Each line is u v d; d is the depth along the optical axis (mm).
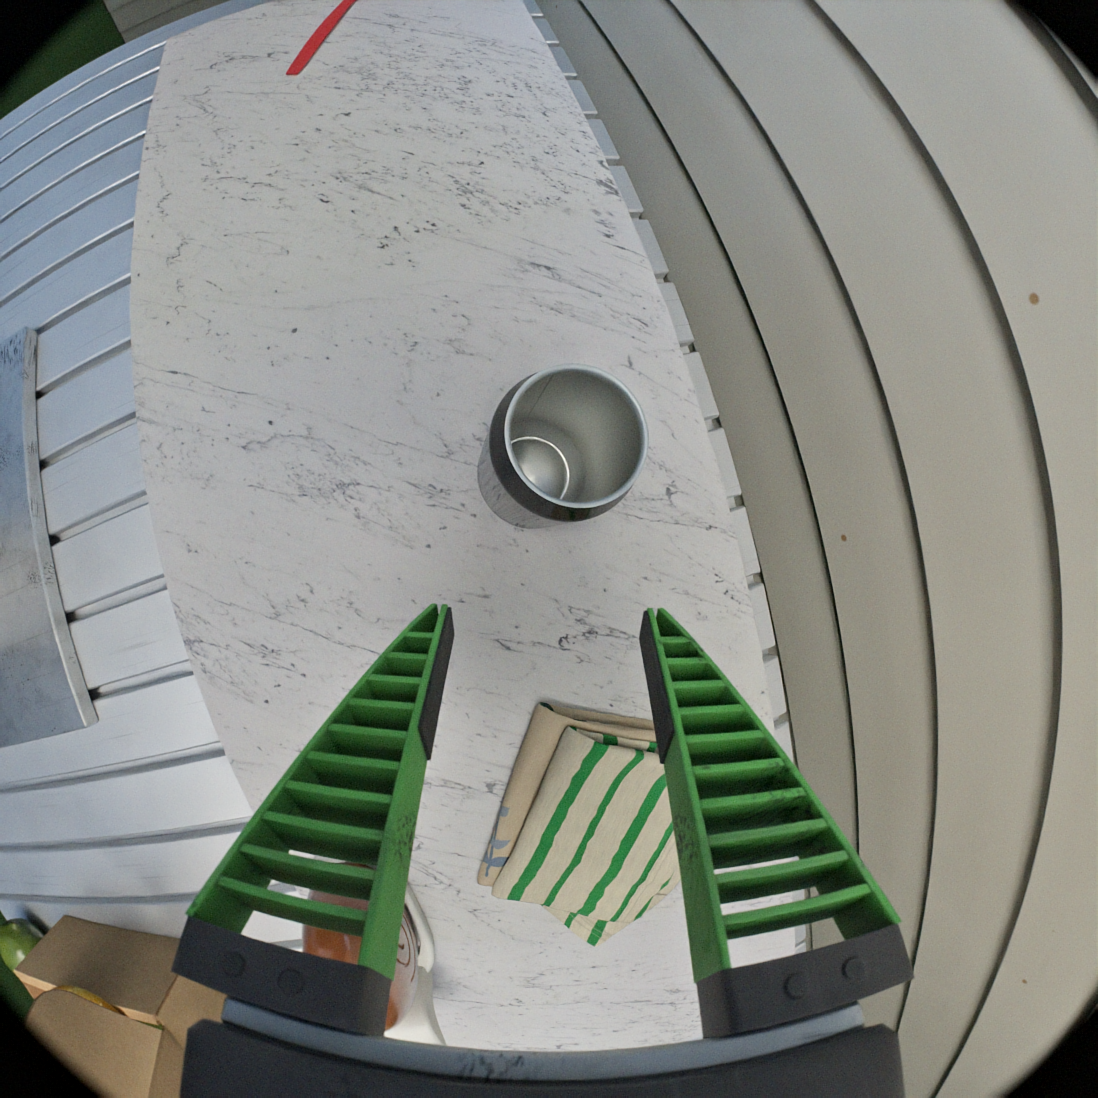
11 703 206
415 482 287
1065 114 87
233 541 264
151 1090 100
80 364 236
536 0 451
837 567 404
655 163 438
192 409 257
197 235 252
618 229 314
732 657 330
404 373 286
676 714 107
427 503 289
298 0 252
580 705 307
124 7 544
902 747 362
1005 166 136
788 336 372
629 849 297
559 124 306
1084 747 174
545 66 304
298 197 267
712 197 380
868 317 282
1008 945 215
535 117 302
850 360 322
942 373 244
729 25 242
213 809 257
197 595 258
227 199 255
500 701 297
